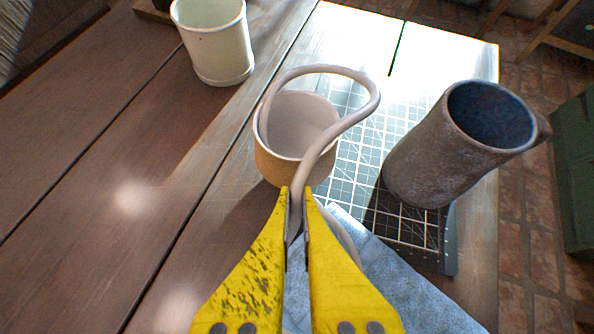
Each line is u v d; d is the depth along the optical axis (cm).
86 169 26.4
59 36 154.9
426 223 24.5
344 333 6.2
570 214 117.3
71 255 22.5
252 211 24.8
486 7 198.4
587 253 107.3
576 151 124.0
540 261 112.0
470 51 36.9
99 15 177.5
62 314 20.4
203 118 29.9
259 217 24.6
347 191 25.8
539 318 101.7
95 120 29.3
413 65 35.2
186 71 33.3
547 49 179.8
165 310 20.8
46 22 147.3
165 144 28.1
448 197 21.7
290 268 21.1
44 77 32.1
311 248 9.4
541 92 160.3
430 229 24.2
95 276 21.8
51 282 21.4
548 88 161.8
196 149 27.9
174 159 27.2
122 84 32.0
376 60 35.4
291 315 19.4
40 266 22.0
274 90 19.8
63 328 20.0
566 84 164.3
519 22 193.6
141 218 24.2
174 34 36.7
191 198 25.3
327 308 6.9
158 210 24.6
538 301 104.5
